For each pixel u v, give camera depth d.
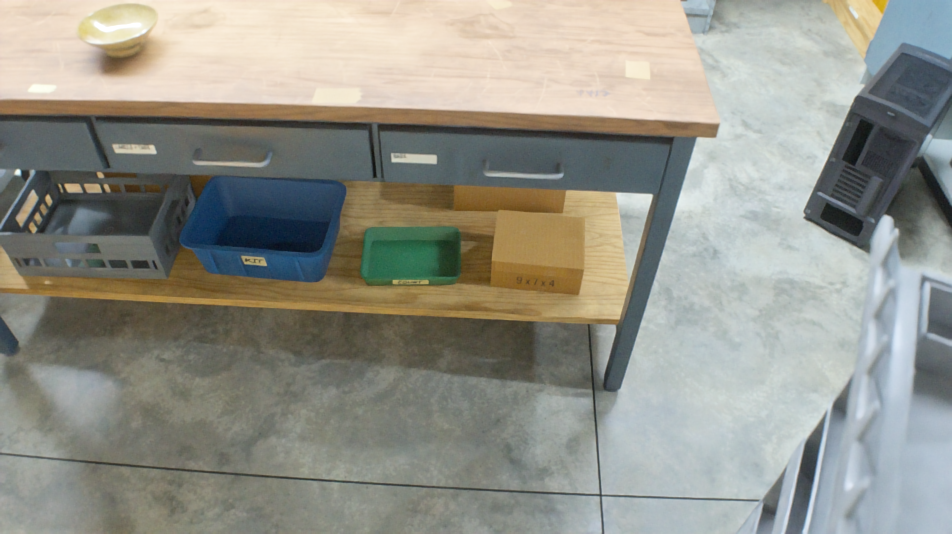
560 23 1.496
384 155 1.380
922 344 0.806
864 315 0.762
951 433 0.773
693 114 1.287
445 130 1.343
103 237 1.769
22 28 1.479
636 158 1.354
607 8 1.544
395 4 1.540
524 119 1.290
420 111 1.289
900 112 1.986
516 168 1.387
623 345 1.794
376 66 1.374
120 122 1.353
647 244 1.530
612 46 1.438
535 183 1.412
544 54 1.412
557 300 1.856
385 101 1.297
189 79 1.342
